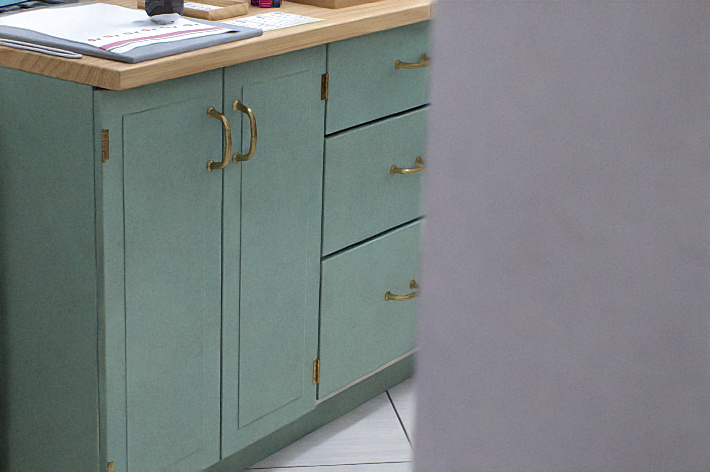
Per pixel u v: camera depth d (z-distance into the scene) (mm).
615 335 349
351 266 3118
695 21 320
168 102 2551
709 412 340
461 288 371
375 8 2996
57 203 2531
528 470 372
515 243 359
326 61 2905
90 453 2631
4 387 2727
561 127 345
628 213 340
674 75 326
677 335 340
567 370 359
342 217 3053
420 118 3218
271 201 2844
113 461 2625
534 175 352
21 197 2580
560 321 357
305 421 3204
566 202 349
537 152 350
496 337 369
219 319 2790
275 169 2833
